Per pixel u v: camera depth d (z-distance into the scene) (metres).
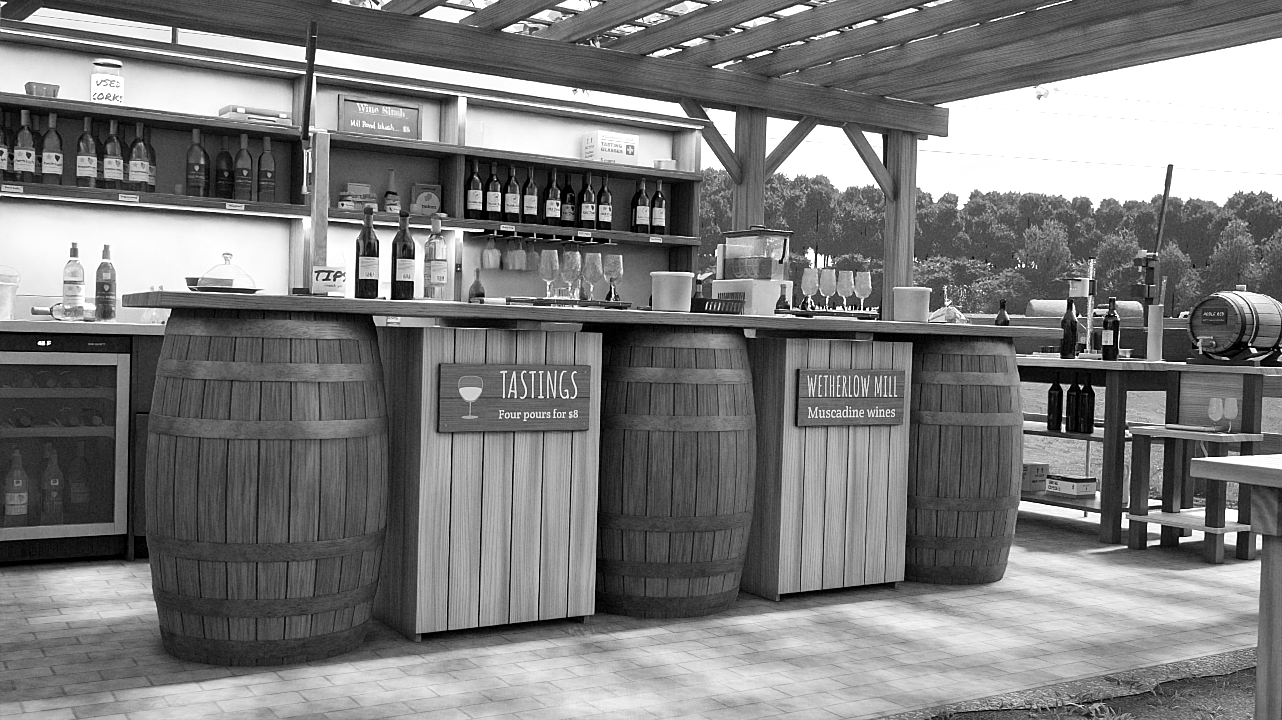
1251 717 3.114
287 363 3.260
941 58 6.799
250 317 3.258
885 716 3.022
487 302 4.084
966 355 4.663
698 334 3.984
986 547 4.698
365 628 3.539
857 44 6.715
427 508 3.573
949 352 4.663
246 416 3.222
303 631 3.318
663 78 6.991
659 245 6.518
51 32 4.779
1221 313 5.582
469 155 5.777
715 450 3.972
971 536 4.667
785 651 3.615
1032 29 6.269
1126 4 5.801
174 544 3.266
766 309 6.543
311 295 3.572
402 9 6.302
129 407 4.692
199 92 5.337
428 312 3.456
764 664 3.464
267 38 5.994
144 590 4.177
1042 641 3.833
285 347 3.266
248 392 3.228
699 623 3.937
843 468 4.413
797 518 4.309
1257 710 1.793
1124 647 3.787
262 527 3.229
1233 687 3.389
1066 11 6.092
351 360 3.387
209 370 3.240
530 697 3.084
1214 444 5.333
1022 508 6.983
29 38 4.880
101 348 4.606
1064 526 6.326
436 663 3.372
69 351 4.549
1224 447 5.325
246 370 3.232
